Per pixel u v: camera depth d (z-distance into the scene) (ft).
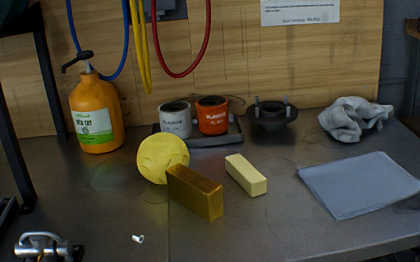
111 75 3.034
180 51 3.001
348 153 2.568
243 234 1.920
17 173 2.162
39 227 2.053
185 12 2.985
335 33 3.040
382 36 3.210
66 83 3.024
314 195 2.169
